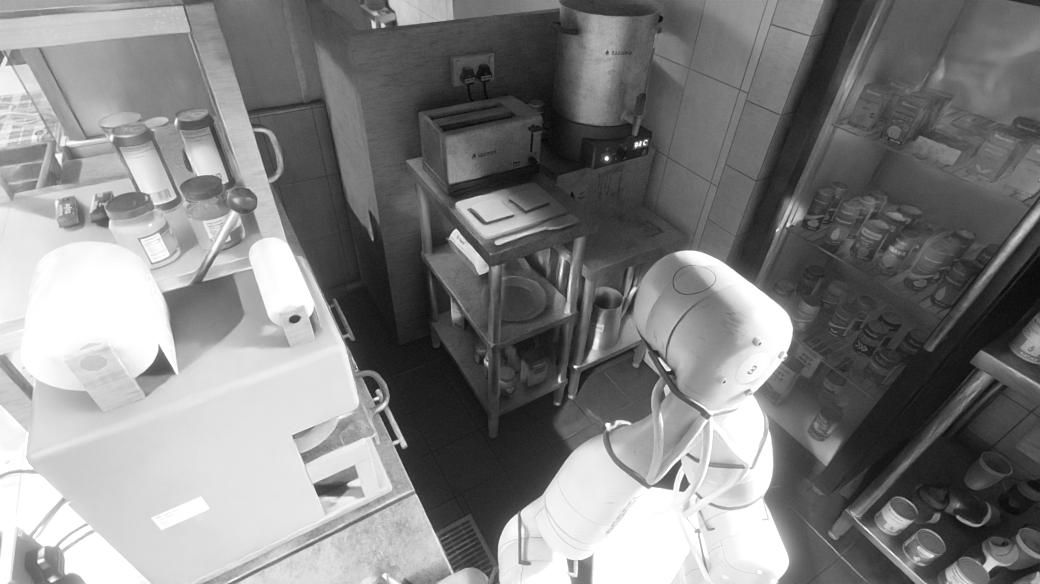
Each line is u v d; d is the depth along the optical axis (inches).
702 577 27.46
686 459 20.87
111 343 21.27
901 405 55.02
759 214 62.89
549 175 67.20
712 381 14.73
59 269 21.64
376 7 143.45
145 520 25.31
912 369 52.88
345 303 99.67
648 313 16.38
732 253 67.68
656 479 16.37
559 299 71.97
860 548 67.73
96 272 21.81
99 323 20.56
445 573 31.84
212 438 24.52
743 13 55.51
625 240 70.99
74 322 20.05
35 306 20.42
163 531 26.35
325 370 25.72
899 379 54.34
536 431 79.49
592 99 61.54
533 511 20.03
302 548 32.95
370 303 99.91
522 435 78.87
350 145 76.15
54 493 34.78
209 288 28.29
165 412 22.43
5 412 40.30
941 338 47.58
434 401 83.06
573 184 68.09
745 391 15.42
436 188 64.43
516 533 21.05
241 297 27.84
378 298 95.48
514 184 65.85
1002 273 43.97
